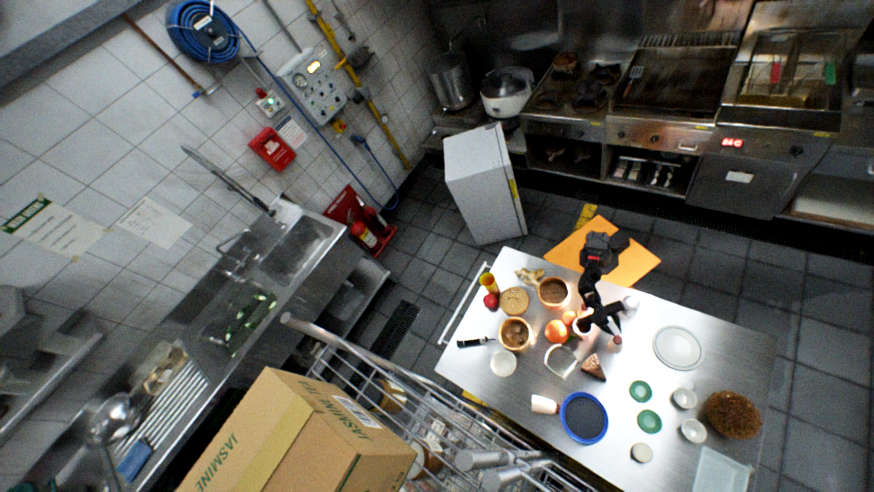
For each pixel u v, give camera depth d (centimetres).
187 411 174.6
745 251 210.0
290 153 233.4
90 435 173.6
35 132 140.8
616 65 231.0
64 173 151.4
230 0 184.4
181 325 209.9
